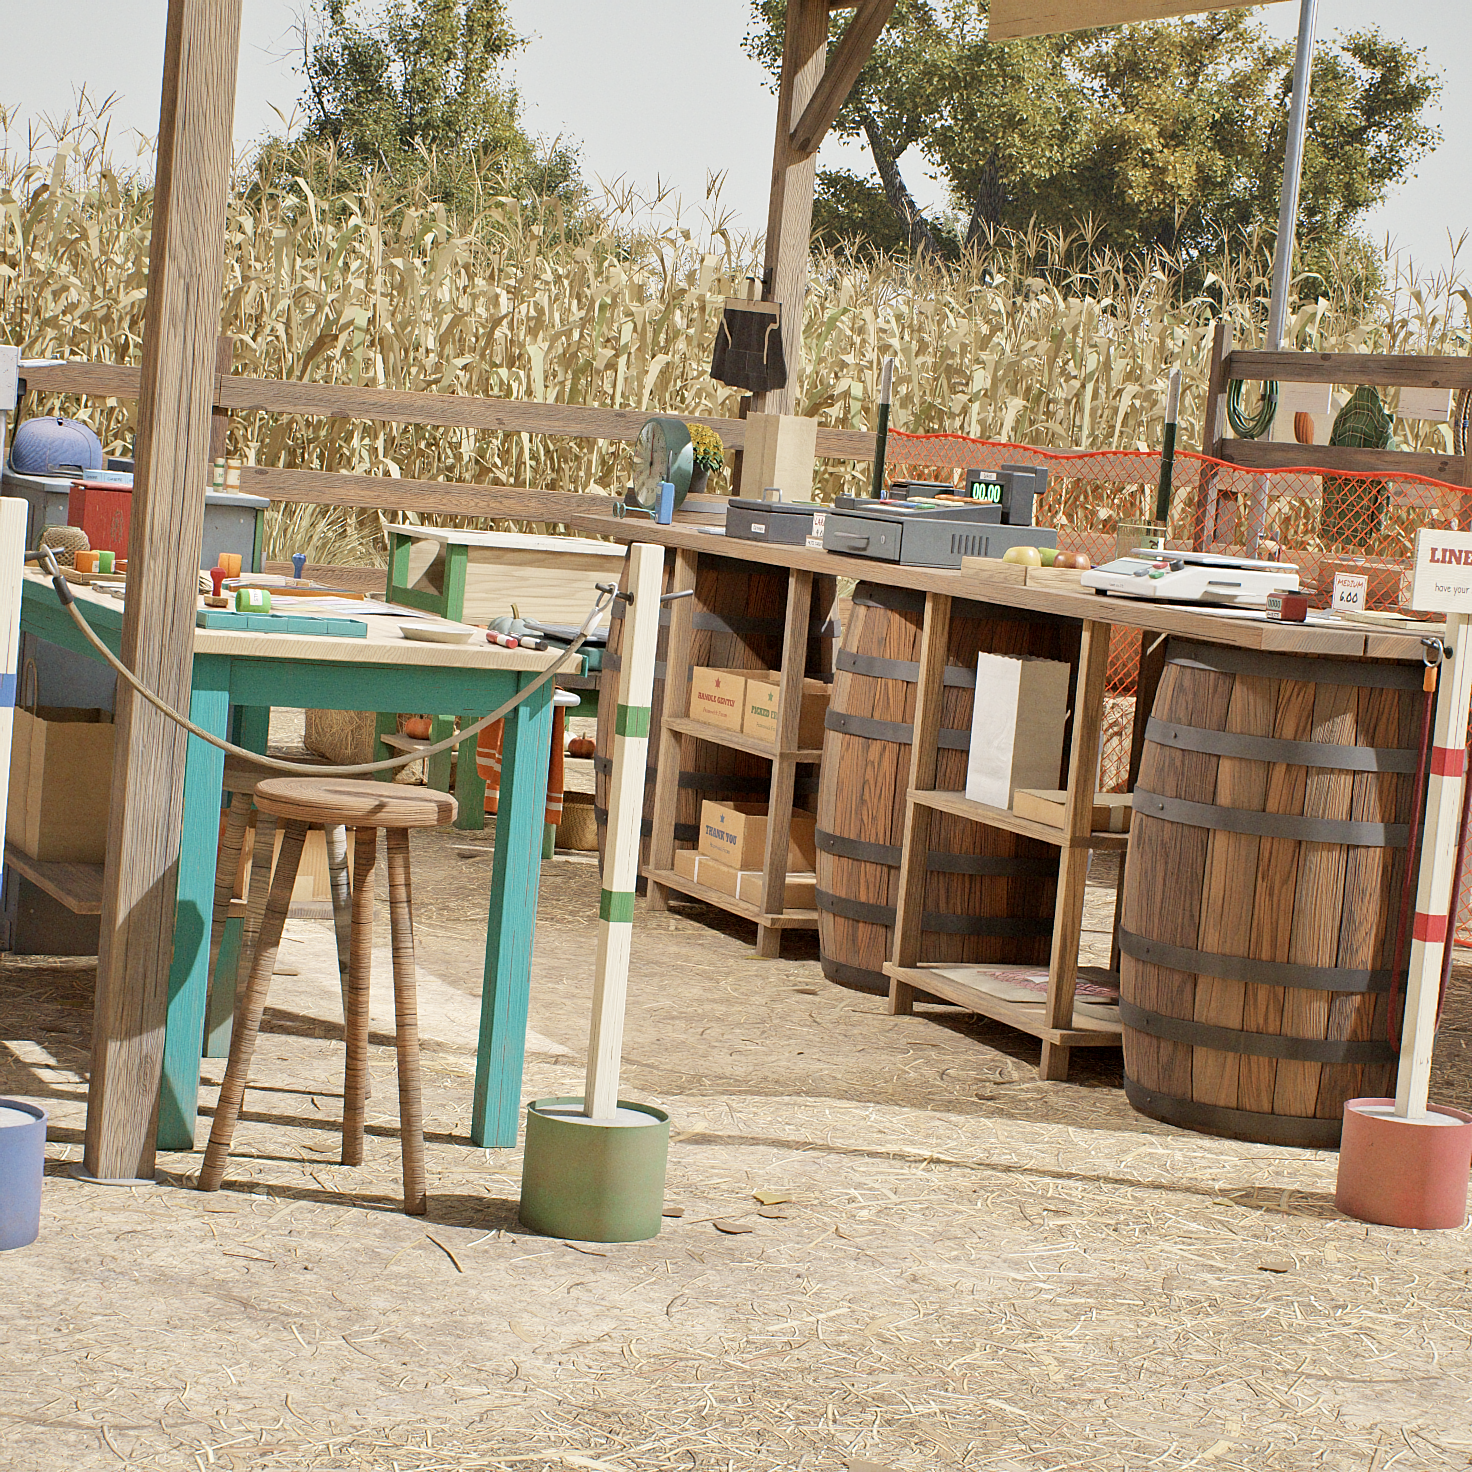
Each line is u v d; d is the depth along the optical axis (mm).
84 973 6840
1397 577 9176
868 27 8800
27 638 7002
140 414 5058
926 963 7277
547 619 9961
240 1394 4091
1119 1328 4768
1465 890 8848
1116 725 11206
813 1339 4568
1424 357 9713
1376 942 6112
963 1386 4404
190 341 5005
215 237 5002
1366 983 6115
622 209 20346
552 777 5760
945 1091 6399
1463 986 8343
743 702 8114
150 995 5093
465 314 20178
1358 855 6084
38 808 6420
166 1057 5330
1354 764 6077
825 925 7535
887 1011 7236
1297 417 12214
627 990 7210
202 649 5244
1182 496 21813
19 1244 4674
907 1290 4876
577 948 7715
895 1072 6547
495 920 5547
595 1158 4983
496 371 20160
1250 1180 5840
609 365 20445
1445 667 5594
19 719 6598
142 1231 4826
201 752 5297
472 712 5478
